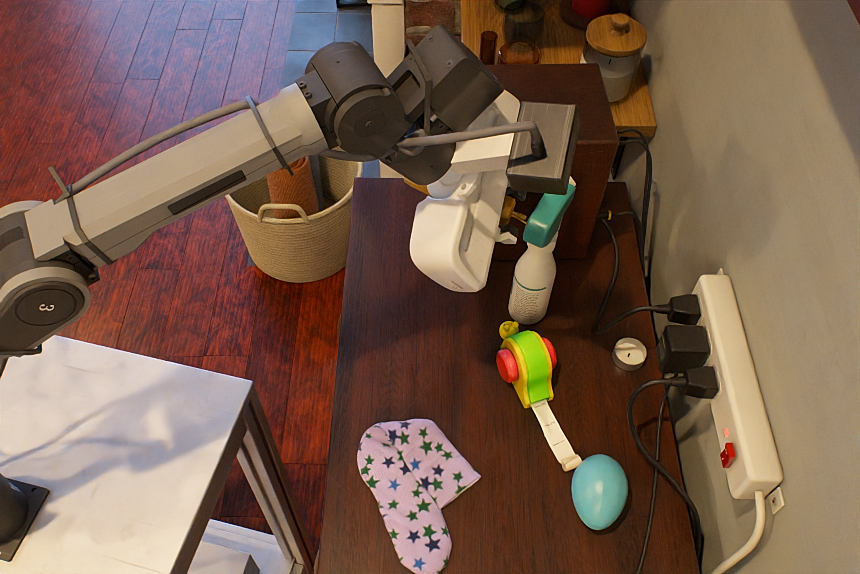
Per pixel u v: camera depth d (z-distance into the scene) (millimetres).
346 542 808
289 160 584
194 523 825
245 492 1641
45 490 832
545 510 831
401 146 616
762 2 762
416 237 698
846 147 605
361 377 923
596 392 915
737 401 737
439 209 690
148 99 2366
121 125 2297
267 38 2549
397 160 641
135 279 1966
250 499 1632
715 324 790
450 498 827
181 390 911
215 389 912
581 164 879
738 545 797
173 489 840
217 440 874
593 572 793
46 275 542
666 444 877
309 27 2586
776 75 729
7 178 2166
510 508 831
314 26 2590
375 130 585
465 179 693
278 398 1772
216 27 2580
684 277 977
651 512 827
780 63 721
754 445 711
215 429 882
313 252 1859
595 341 957
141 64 2463
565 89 902
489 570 793
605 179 901
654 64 1124
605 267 1025
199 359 1830
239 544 1429
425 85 591
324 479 1660
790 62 701
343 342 952
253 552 1420
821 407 636
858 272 585
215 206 2114
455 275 690
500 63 1178
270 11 2636
